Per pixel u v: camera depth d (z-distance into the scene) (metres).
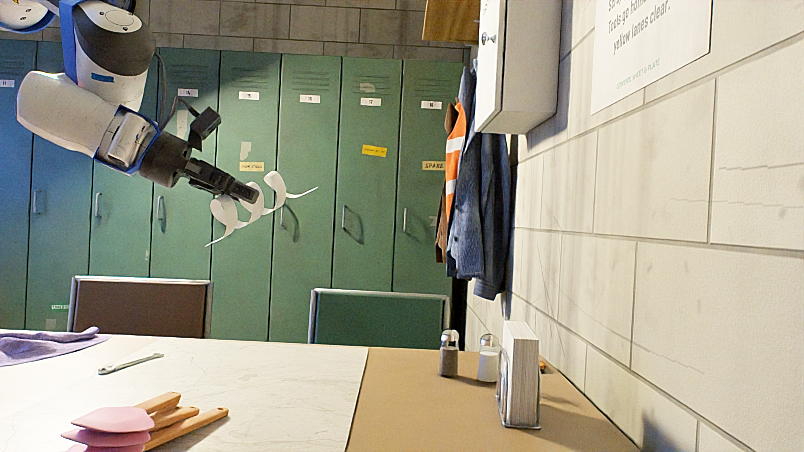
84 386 0.905
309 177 2.894
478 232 1.853
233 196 0.908
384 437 0.764
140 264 2.891
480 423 0.835
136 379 0.954
